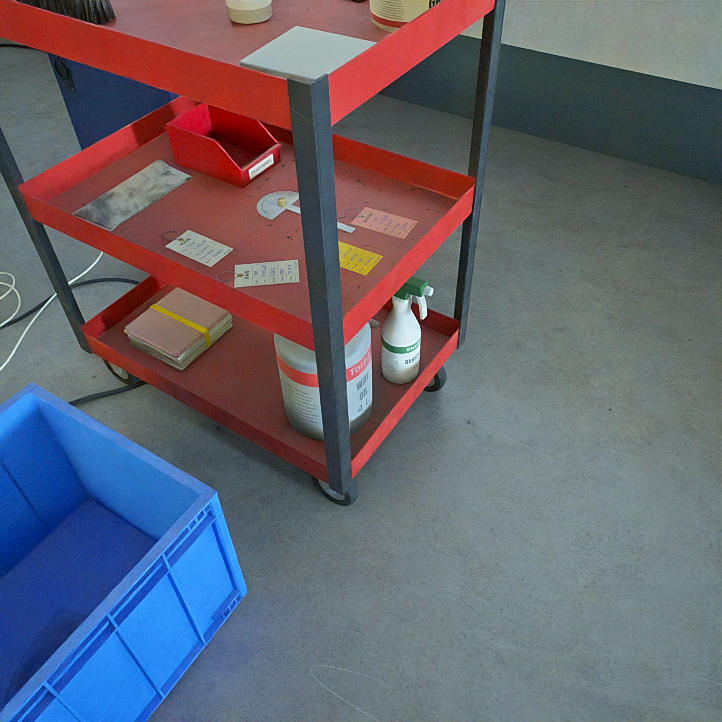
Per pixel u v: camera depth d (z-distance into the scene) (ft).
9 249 6.251
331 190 2.502
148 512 3.816
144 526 4.053
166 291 5.114
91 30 2.611
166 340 4.522
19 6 2.768
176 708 3.503
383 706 3.488
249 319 3.270
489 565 4.007
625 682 3.546
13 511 3.845
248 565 4.039
